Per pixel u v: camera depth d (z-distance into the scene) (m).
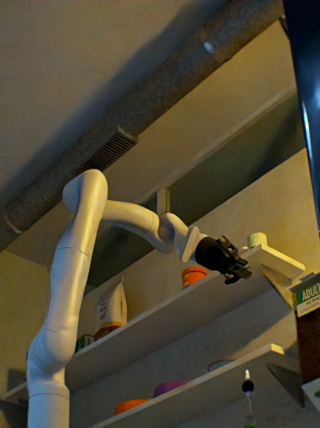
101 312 3.284
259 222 2.897
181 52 2.707
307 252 2.643
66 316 1.661
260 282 2.681
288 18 0.707
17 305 3.969
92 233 1.815
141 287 3.389
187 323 2.941
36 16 2.715
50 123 3.212
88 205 1.834
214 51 2.616
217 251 1.918
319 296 2.263
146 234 2.040
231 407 2.697
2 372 3.734
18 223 3.485
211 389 2.572
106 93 3.068
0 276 3.967
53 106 3.123
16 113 3.152
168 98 2.807
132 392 3.195
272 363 2.395
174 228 2.054
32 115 3.166
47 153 3.380
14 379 3.767
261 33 2.809
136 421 2.836
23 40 2.811
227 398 2.651
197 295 2.750
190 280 2.859
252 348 2.710
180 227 2.049
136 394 3.169
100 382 3.410
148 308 3.296
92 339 3.375
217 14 2.601
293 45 0.688
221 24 2.566
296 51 0.682
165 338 3.052
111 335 3.032
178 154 3.408
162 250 2.088
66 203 1.903
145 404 2.717
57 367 1.634
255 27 2.520
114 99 3.099
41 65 2.924
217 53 2.618
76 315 1.683
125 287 3.491
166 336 3.036
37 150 3.360
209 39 2.609
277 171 2.905
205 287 2.701
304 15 0.694
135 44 2.847
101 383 3.401
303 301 2.309
